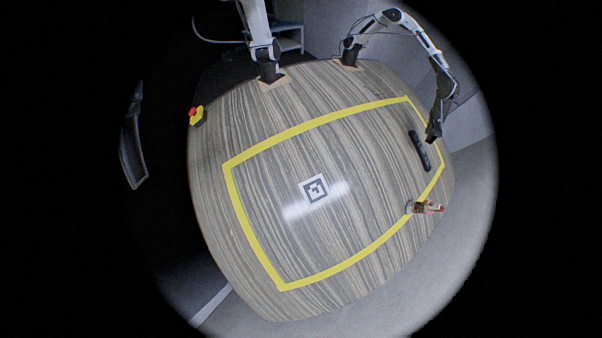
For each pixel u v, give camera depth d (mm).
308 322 261
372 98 367
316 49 1347
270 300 211
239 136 321
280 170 301
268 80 347
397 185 297
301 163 305
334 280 237
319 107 345
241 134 322
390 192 293
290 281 235
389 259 246
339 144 319
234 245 252
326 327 202
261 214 276
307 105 346
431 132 203
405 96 395
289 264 249
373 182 298
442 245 238
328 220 277
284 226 272
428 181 302
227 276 222
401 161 314
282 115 336
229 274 225
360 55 916
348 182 297
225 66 1578
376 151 318
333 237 267
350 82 383
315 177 298
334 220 277
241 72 1448
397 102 376
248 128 326
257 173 298
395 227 270
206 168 297
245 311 356
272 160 306
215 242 249
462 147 562
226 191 285
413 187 296
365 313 212
